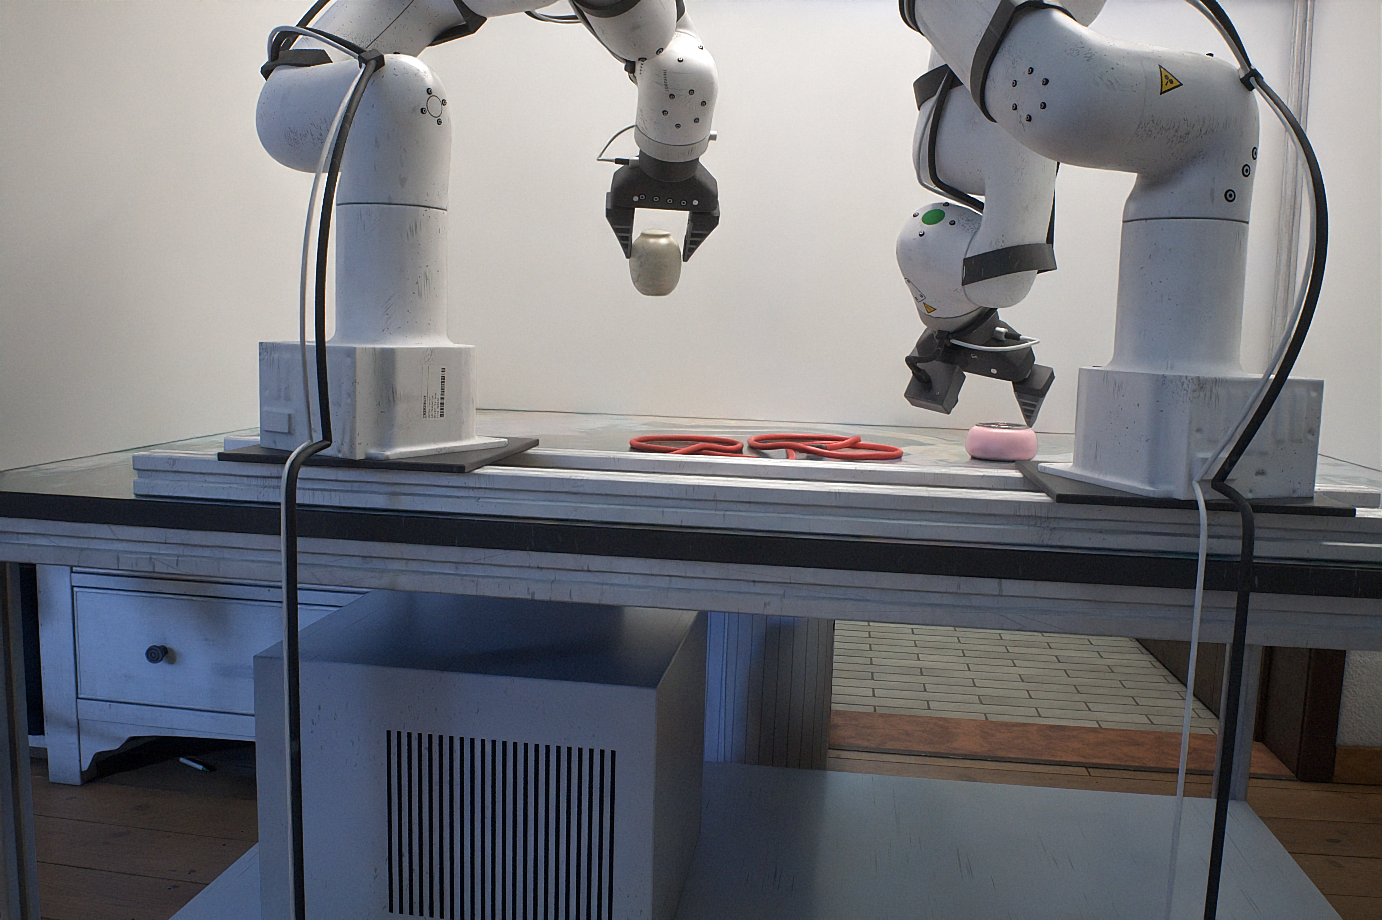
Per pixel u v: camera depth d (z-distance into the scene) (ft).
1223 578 2.209
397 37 3.004
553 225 5.174
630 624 3.863
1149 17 4.708
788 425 4.931
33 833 2.835
